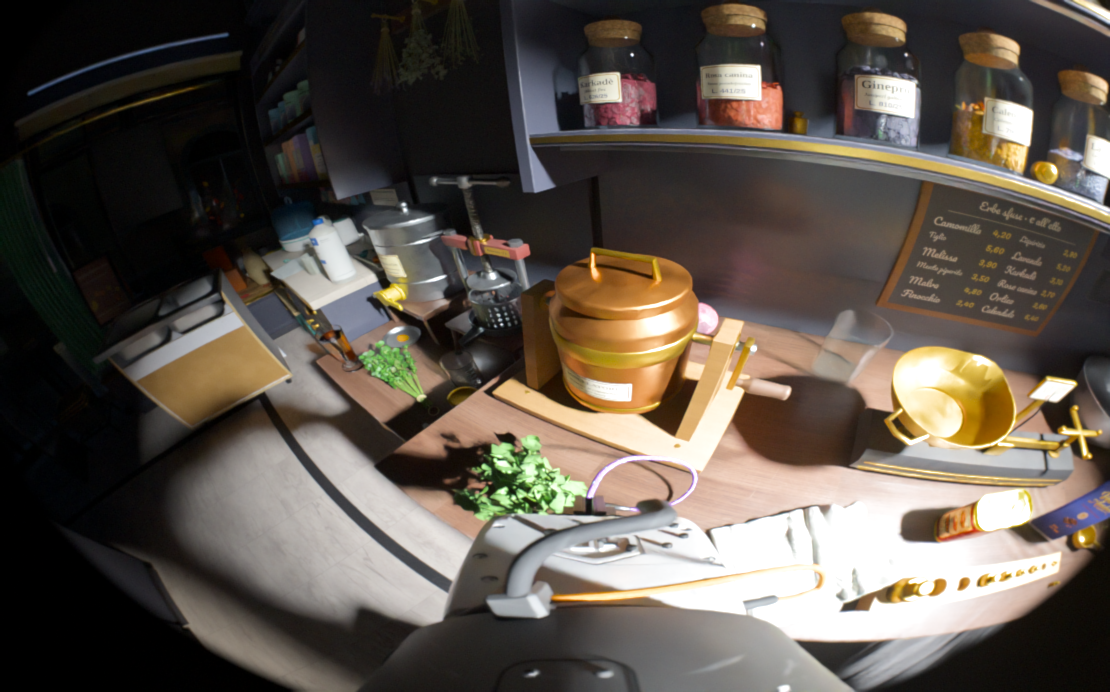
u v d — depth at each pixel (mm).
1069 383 111
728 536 219
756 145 278
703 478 310
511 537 95
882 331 469
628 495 298
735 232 531
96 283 614
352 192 790
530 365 438
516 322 729
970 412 201
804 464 301
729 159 467
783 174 438
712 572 62
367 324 929
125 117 707
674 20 367
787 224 477
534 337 412
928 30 192
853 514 190
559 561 74
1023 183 145
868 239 417
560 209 691
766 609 109
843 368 454
